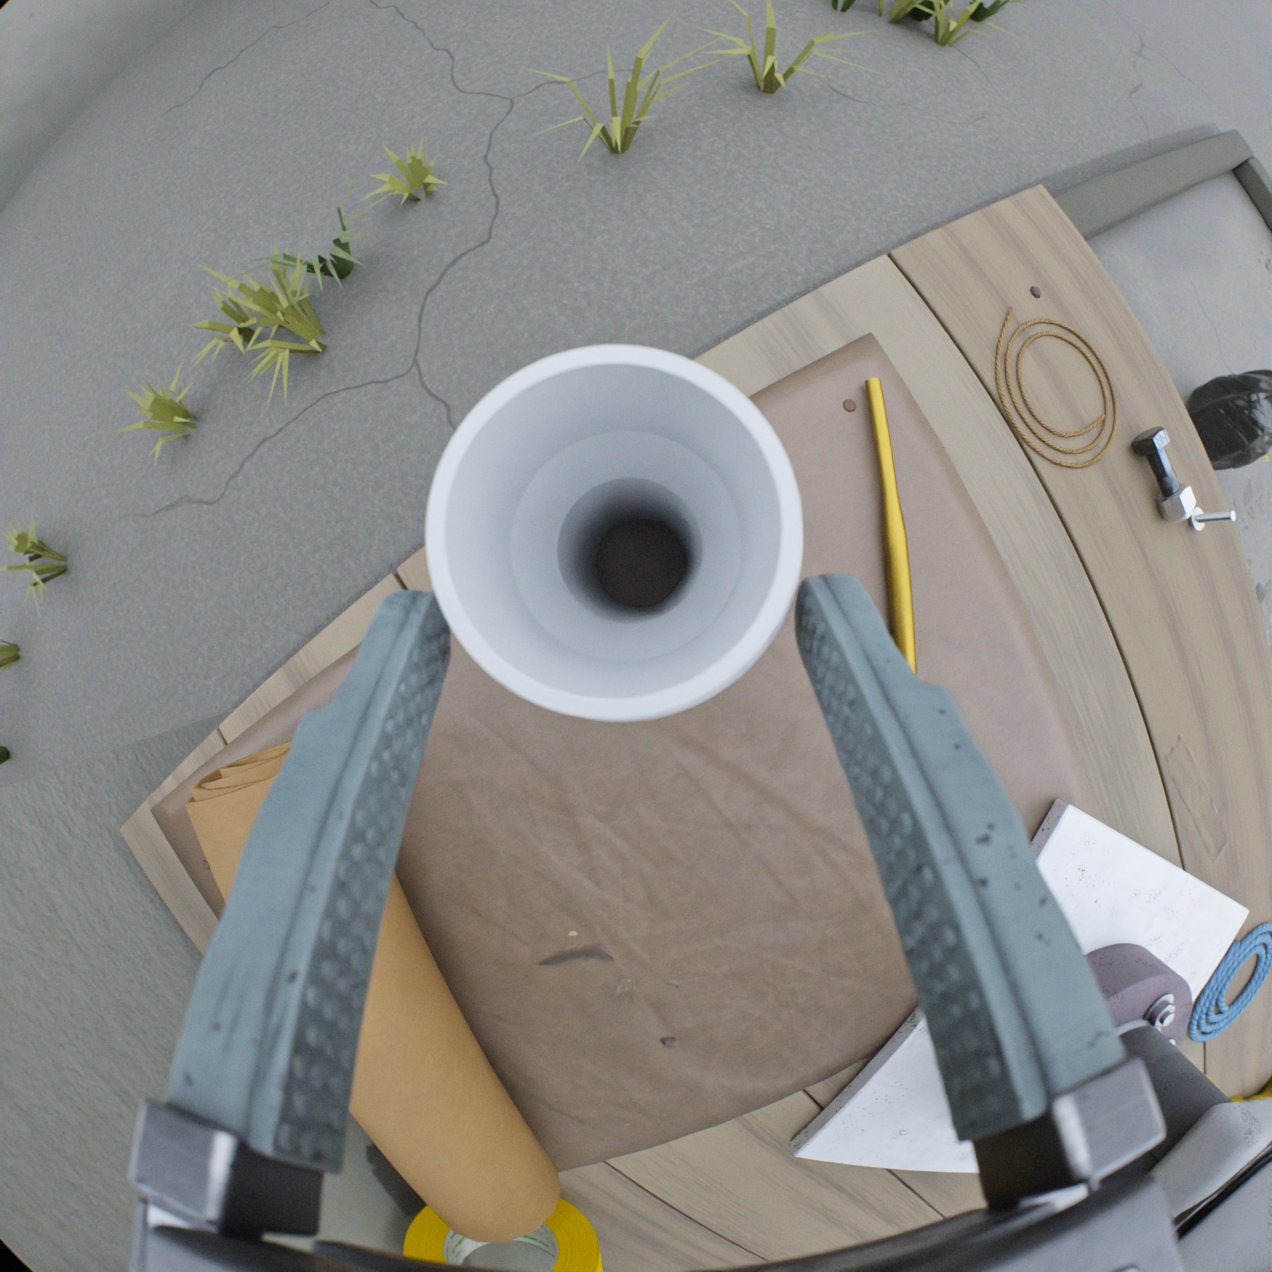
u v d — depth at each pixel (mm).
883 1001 283
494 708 271
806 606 111
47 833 229
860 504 264
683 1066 286
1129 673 272
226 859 190
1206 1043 295
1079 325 256
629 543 266
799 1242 306
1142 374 257
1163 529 264
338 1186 243
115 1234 89
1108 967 244
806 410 261
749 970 281
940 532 265
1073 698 271
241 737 275
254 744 274
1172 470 244
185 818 279
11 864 189
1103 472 262
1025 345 256
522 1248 307
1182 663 269
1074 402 260
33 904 191
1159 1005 218
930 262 255
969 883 58
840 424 262
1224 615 267
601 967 282
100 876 254
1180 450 260
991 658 269
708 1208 301
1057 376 259
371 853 71
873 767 80
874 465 263
